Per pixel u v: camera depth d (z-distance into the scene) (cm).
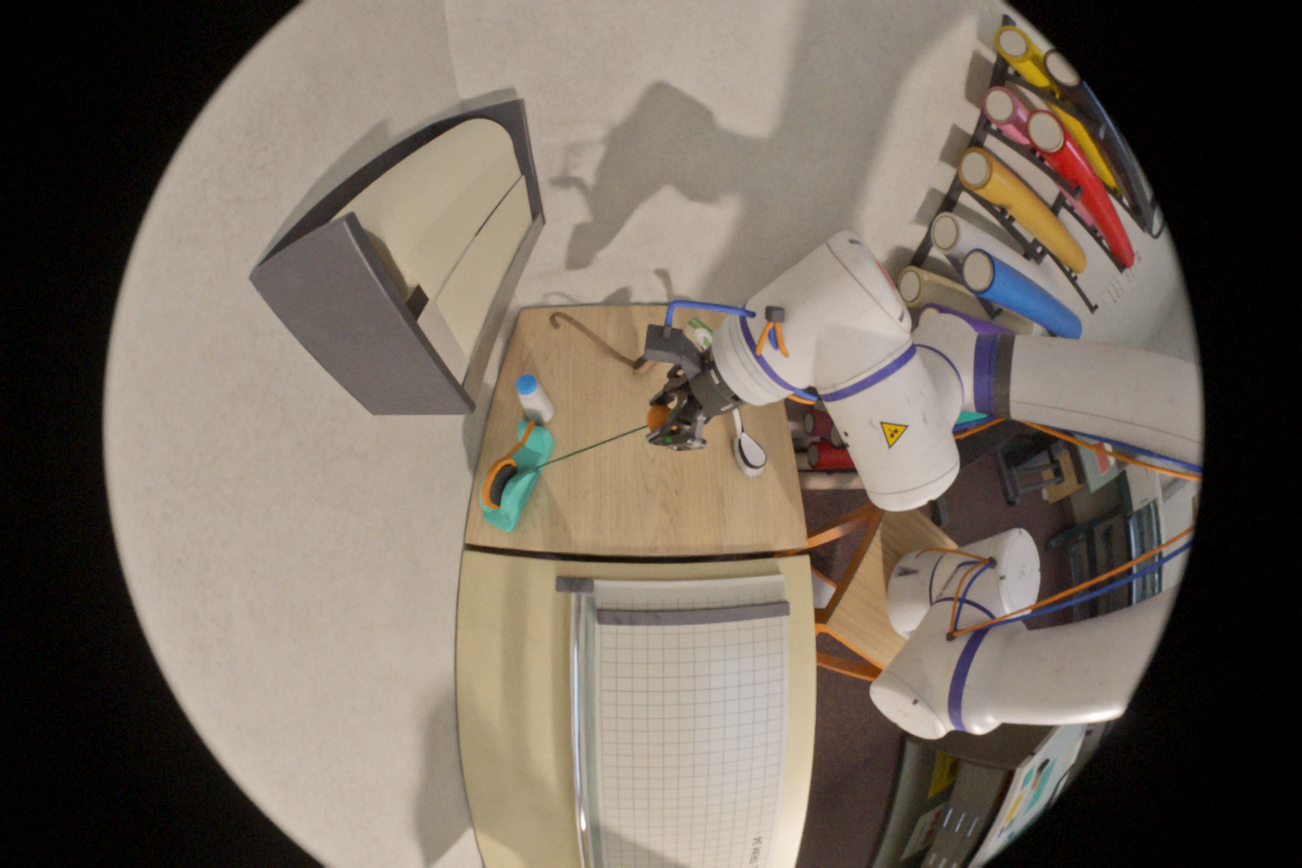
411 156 21.4
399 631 32.0
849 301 20.3
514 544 54.6
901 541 57.4
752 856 22.0
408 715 26.9
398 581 34.6
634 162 50.9
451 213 25.1
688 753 36.3
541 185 53.9
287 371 18.6
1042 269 48.5
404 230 19.5
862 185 49.6
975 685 16.7
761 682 42.4
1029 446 125.3
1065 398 13.2
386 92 18.0
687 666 44.1
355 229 12.9
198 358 7.5
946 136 32.2
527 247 44.6
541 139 45.0
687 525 57.3
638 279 77.4
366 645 24.8
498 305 37.3
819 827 63.3
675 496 59.8
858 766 81.7
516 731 38.0
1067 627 9.9
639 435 65.5
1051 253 36.8
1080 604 67.6
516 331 78.4
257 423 15.1
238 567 10.4
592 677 42.9
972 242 40.7
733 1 20.7
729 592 50.1
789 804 29.8
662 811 29.9
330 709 14.5
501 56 28.1
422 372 25.5
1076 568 81.7
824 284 21.3
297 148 10.7
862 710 98.4
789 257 69.5
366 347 21.7
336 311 17.6
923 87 24.9
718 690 42.0
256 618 10.6
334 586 22.7
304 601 17.6
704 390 34.3
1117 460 74.7
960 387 22.8
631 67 33.7
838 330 21.9
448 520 50.3
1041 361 15.3
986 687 15.5
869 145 41.1
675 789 32.5
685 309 82.5
